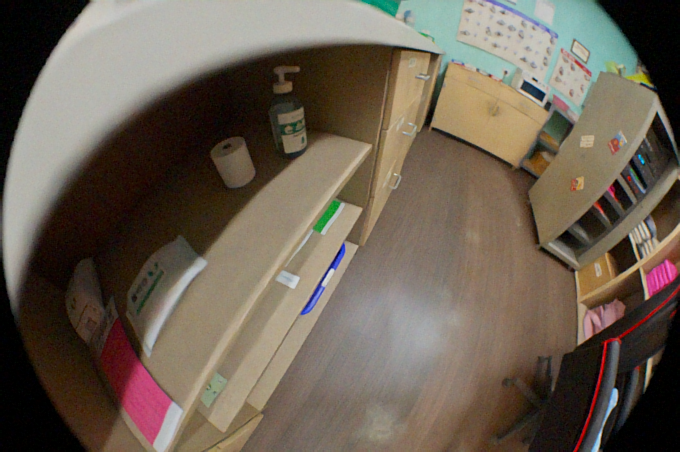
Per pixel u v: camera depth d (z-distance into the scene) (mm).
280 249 274
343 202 658
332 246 562
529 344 616
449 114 1496
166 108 303
